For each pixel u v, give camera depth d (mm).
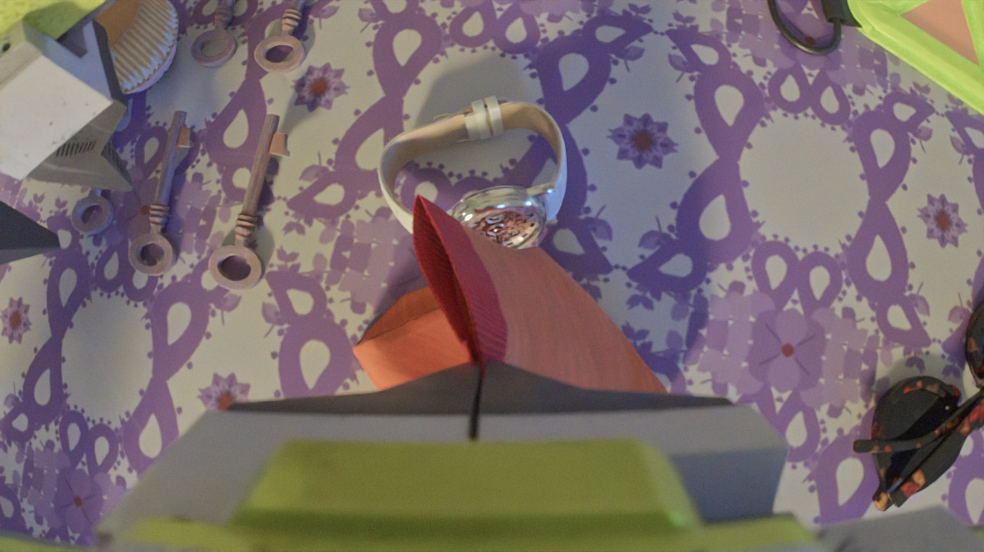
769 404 213
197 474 57
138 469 232
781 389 213
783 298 219
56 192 265
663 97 240
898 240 218
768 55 239
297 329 236
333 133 252
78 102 117
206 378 237
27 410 243
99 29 135
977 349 200
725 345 219
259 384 234
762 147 232
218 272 240
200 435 65
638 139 237
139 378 240
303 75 259
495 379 103
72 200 262
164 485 54
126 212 256
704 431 65
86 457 236
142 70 238
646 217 231
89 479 233
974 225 215
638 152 236
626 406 78
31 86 103
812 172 228
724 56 241
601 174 236
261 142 241
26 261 259
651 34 246
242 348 237
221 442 64
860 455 204
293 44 257
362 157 248
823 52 233
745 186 229
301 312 238
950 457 193
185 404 235
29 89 104
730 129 234
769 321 218
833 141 229
